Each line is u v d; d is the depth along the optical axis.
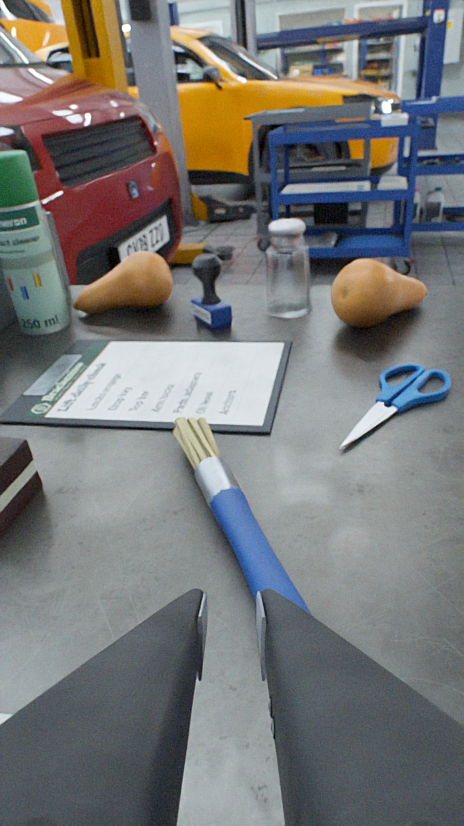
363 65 13.626
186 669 0.105
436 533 0.309
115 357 0.537
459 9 9.926
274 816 0.197
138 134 2.389
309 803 0.065
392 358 0.494
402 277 0.545
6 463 0.335
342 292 0.533
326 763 0.068
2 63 2.185
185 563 0.305
